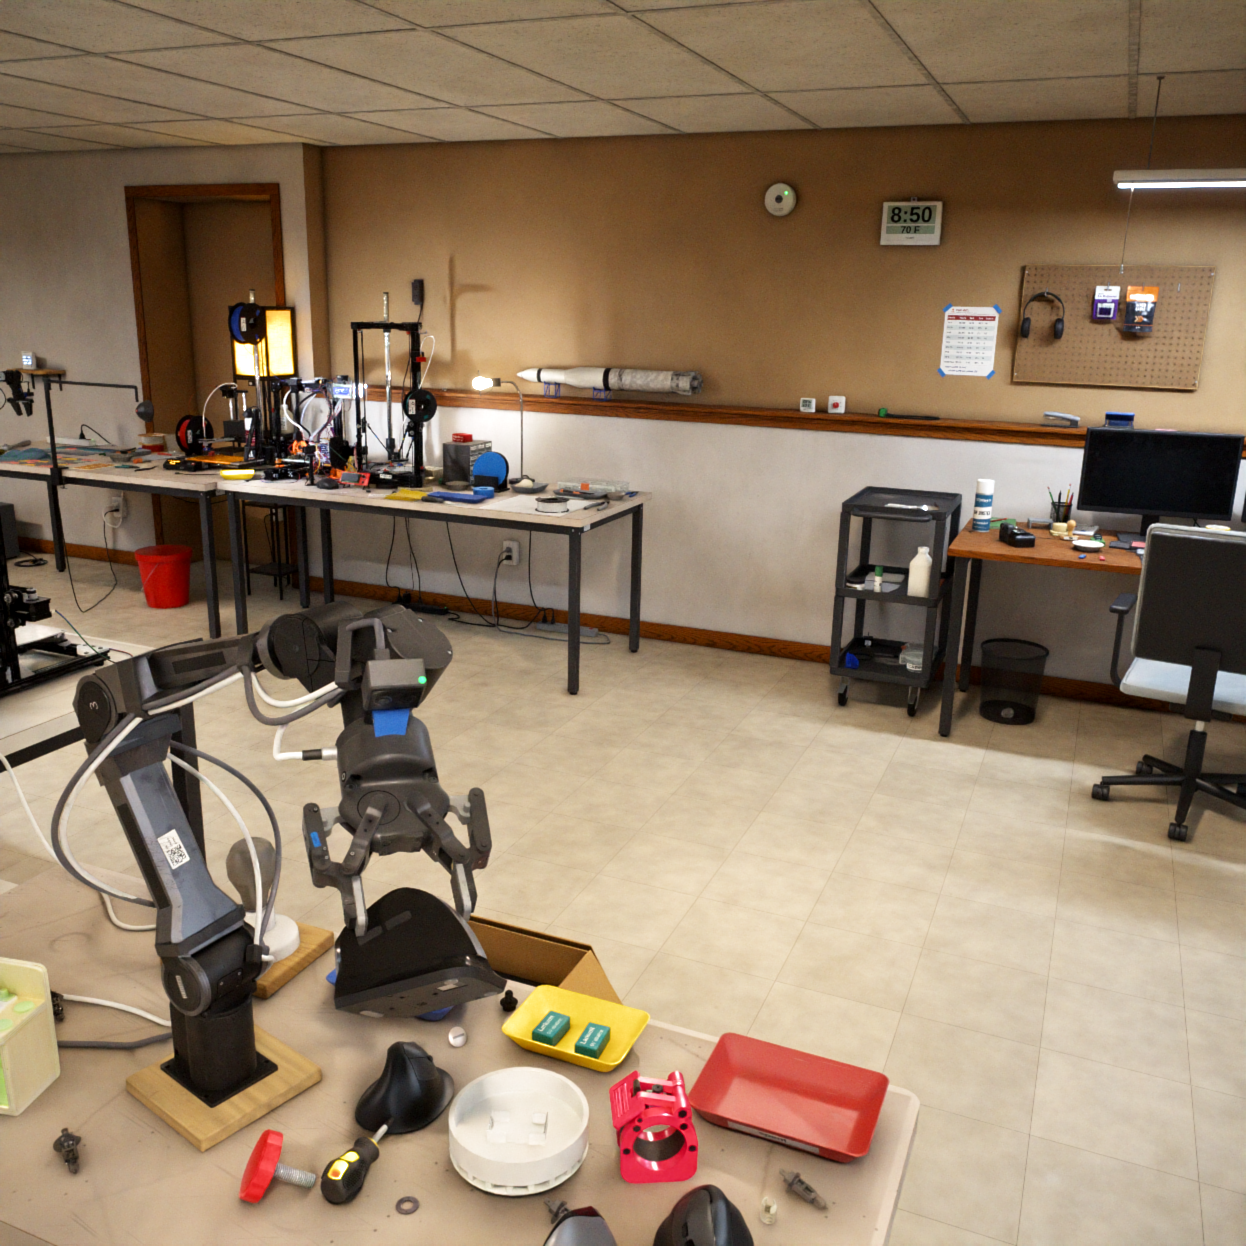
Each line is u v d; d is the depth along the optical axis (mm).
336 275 5954
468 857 846
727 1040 1227
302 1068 1181
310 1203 1027
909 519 4308
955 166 4679
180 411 6655
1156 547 3405
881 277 4895
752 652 5369
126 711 1043
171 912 1108
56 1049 1177
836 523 5075
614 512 4805
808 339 5079
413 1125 1119
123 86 4217
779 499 5151
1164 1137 2283
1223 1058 2529
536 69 3728
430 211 5655
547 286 5507
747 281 5124
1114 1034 2604
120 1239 983
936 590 4403
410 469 5168
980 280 4744
